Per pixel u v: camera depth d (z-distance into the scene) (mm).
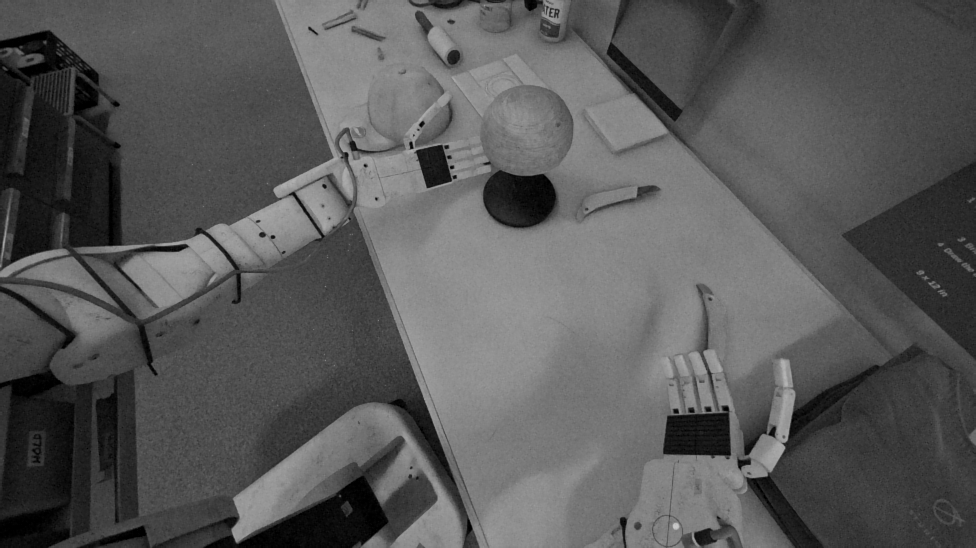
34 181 1378
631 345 597
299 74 2259
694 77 691
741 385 570
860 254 604
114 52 2340
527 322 614
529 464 517
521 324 612
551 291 640
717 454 370
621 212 720
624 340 601
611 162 781
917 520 401
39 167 1423
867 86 510
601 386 567
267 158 1940
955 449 448
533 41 976
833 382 573
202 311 416
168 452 1297
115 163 1912
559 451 525
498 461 518
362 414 1018
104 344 331
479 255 672
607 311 624
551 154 532
